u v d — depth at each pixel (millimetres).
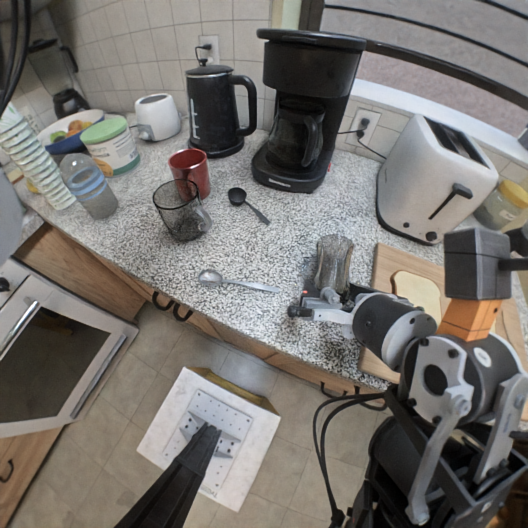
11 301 401
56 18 505
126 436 791
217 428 511
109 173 493
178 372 997
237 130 521
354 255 364
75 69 626
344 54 232
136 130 688
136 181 494
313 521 584
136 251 368
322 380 633
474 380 70
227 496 405
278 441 810
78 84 771
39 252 492
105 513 561
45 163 357
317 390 945
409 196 323
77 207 444
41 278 507
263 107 590
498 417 57
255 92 420
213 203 441
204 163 381
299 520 591
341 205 442
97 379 790
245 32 428
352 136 542
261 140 612
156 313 1184
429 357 97
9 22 395
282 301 315
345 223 410
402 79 4251
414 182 305
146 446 474
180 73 591
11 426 418
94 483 637
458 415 64
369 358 247
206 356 1051
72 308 606
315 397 925
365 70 4531
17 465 468
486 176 230
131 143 486
